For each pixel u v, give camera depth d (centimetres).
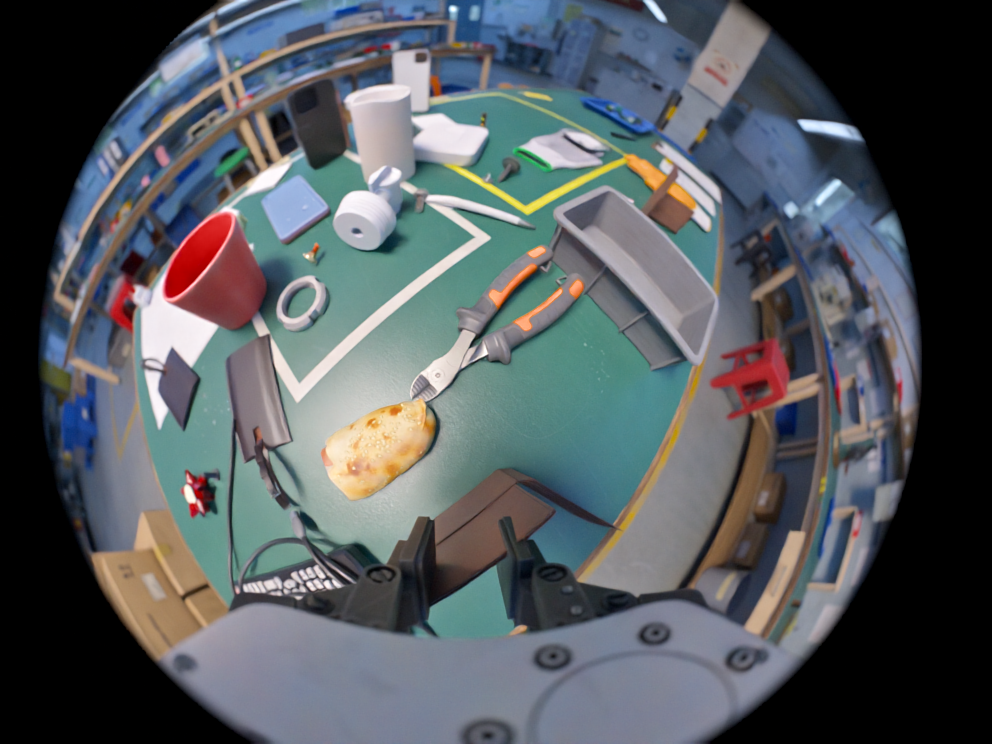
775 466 91.8
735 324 136.6
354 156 30.0
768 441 95.4
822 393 46.2
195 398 16.5
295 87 66.4
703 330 19.9
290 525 15.2
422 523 8.8
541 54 277.3
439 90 140.6
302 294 21.8
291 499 16.0
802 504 48.7
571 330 24.0
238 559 12.3
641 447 21.2
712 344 124.1
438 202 26.6
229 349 18.9
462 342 20.8
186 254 12.5
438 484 18.4
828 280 56.7
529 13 183.6
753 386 103.5
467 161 29.7
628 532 85.0
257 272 18.7
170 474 12.6
